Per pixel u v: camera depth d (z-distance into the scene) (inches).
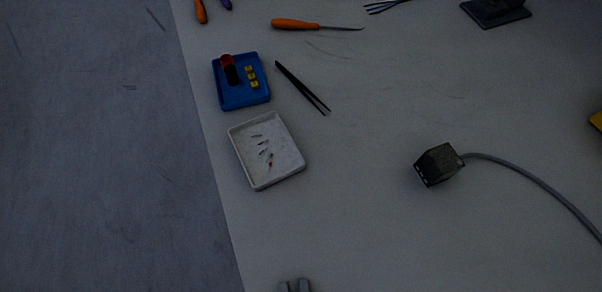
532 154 14.31
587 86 16.47
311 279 11.51
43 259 40.94
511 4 19.01
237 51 17.71
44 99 54.81
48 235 42.56
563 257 11.96
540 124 15.18
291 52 17.69
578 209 12.96
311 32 18.57
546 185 13.29
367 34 18.50
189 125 52.09
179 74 58.04
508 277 11.58
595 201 13.14
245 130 14.81
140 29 64.49
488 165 14.00
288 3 20.00
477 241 12.26
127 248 41.72
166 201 45.16
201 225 43.37
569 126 15.13
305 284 11.08
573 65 17.26
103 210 44.42
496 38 18.38
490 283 11.47
